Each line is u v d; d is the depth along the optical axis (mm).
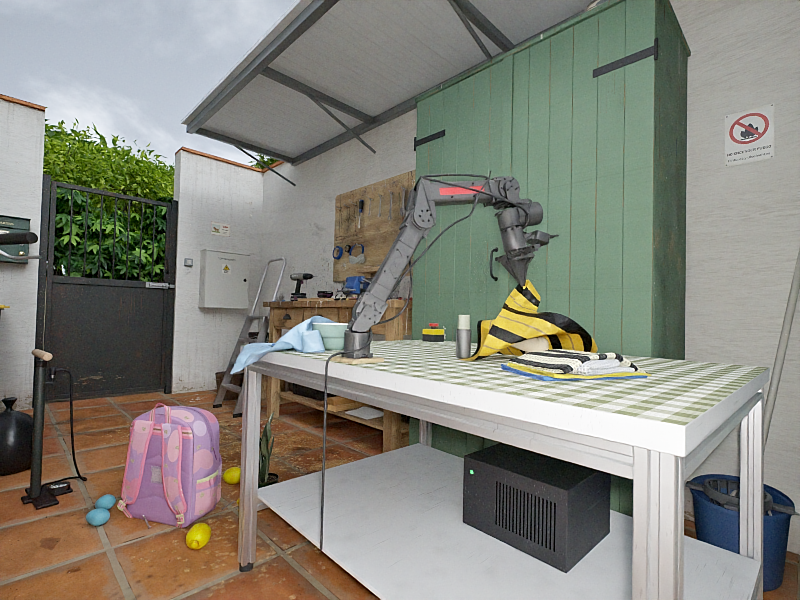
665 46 1443
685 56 1684
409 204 999
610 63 1438
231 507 1672
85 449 2313
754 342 1534
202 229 4094
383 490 1333
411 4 1987
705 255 1650
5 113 3085
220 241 4220
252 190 4464
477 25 2050
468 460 1128
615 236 1409
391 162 3030
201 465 1524
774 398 1394
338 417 3172
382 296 928
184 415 1540
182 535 1453
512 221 1029
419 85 2681
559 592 855
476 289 1816
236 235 4339
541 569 932
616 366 745
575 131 1521
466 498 1129
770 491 1402
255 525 1276
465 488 1133
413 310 2091
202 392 4017
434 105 2035
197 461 1510
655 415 464
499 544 1031
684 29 1729
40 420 1699
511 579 894
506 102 1724
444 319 1942
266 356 1152
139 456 1516
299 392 3099
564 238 1537
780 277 1488
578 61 1522
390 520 1138
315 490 1320
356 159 3339
